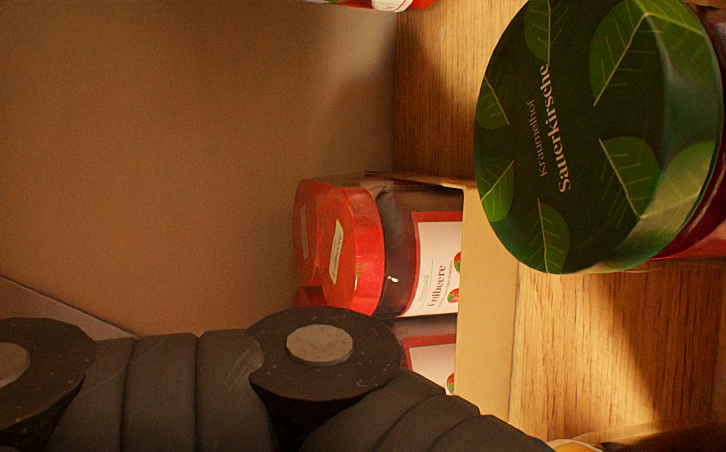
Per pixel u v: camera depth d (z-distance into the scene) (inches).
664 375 8.42
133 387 2.34
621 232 4.63
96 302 16.12
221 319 17.35
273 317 2.91
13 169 15.09
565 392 10.54
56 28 15.08
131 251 16.29
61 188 15.52
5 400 2.17
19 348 2.45
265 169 17.32
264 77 17.03
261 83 17.02
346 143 18.10
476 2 13.26
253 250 17.46
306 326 2.81
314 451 2.34
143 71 15.90
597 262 4.93
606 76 4.78
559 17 5.33
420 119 16.28
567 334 10.46
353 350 2.66
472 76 13.49
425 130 15.98
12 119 14.96
